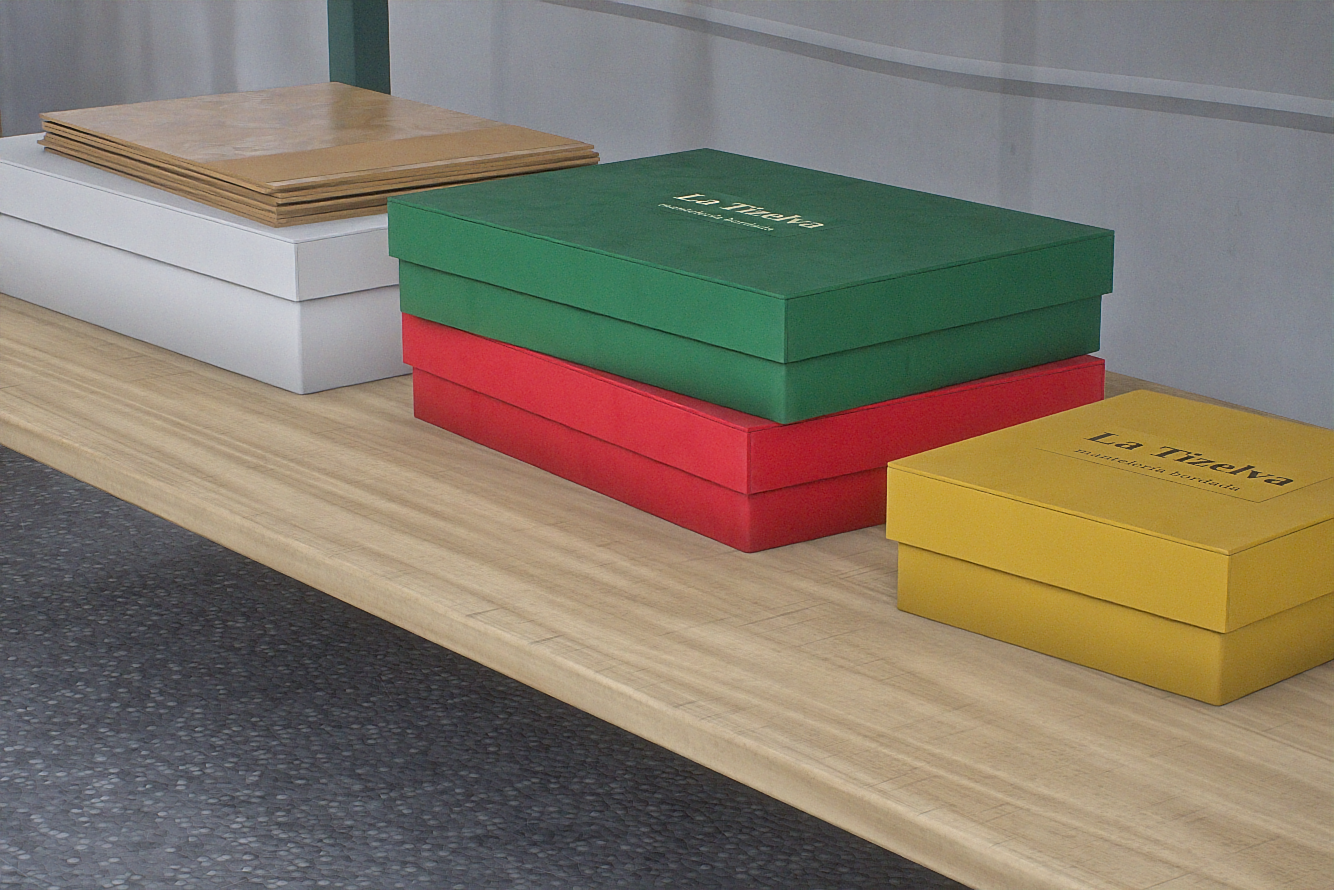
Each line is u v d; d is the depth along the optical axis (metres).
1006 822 1.040
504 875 1.595
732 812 1.676
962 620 1.230
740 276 1.328
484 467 1.459
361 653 1.926
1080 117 1.858
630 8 2.191
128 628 1.973
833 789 1.078
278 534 1.358
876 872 1.597
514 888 1.579
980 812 1.049
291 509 1.394
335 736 1.787
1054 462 1.238
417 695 1.853
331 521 1.376
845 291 1.316
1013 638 1.212
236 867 1.605
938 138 1.960
